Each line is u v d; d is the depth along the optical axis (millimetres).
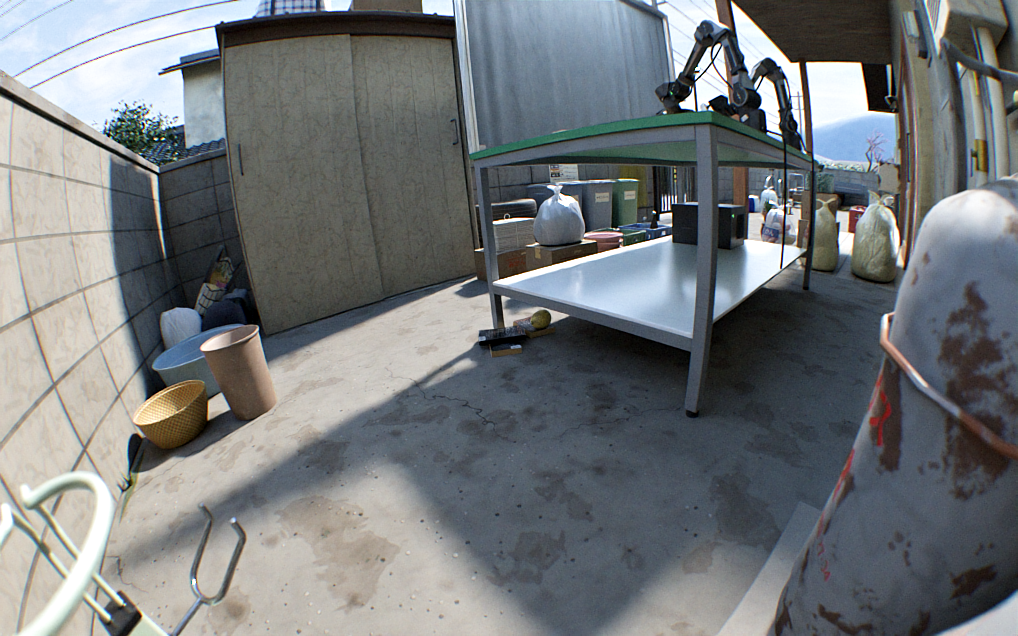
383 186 2077
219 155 1869
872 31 1854
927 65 831
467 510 698
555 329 1545
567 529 632
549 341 1438
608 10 1516
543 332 1497
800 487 603
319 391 1213
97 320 762
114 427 729
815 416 794
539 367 1248
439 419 1013
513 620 469
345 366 1394
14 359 289
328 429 992
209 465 817
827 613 240
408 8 1882
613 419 937
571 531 627
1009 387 91
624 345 1338
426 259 2381
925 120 1074
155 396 968
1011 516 72
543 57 1374
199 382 1067
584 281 1331
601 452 824
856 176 7774
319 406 1117
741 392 961
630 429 889
